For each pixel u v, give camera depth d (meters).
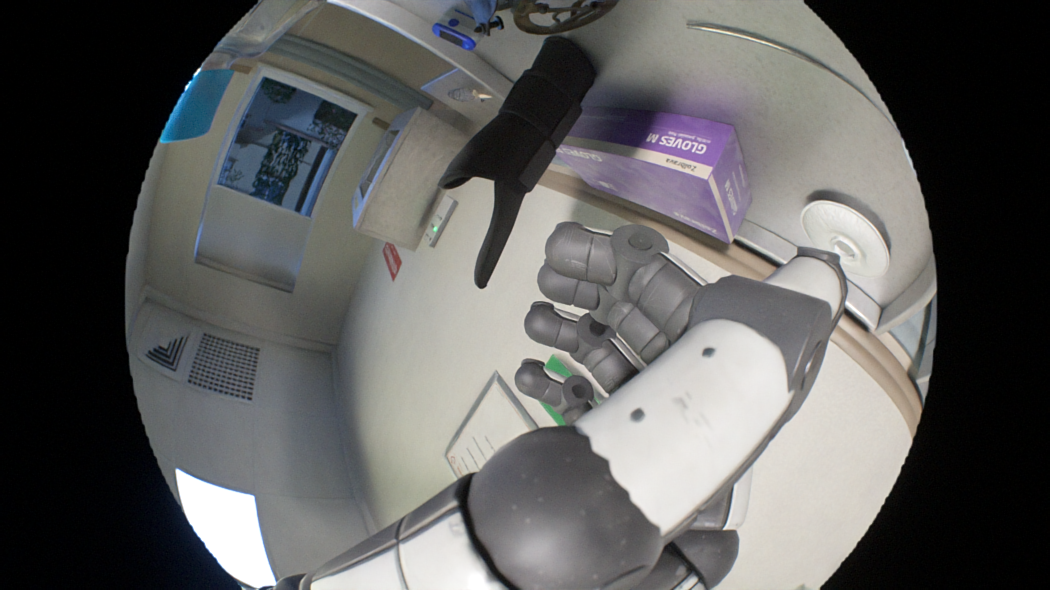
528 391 0.139
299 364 1.714
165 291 0.863
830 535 0.138
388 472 0.984
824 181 0.140
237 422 0.979
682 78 0.168
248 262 1.378
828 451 0.214
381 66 1.251
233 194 1.108
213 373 1.146
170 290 0.906
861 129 0.063
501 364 0.684
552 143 0.258
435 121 0.973
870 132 0.055
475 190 0.987
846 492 0.158
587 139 0.295
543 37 0.206
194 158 0.725
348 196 1.599
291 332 1.764
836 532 0.130
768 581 0.177
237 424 0.970
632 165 0.263
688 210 0.277
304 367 1.728
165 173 0.522
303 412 1.419
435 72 1.454
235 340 1.375
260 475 0.862
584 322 0.136
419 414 0.892
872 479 0.121
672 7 0.100
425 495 0.780
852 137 0.077
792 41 0.059
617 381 0.123
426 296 1.035
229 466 0.735
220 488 0.578
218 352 1.288
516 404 0.615
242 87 0.743
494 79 0.329
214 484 0.559
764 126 0.151
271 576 0.413
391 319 1.235
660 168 0.229
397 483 0.918
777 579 0.166
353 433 1.369
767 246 0.292
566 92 0.219
